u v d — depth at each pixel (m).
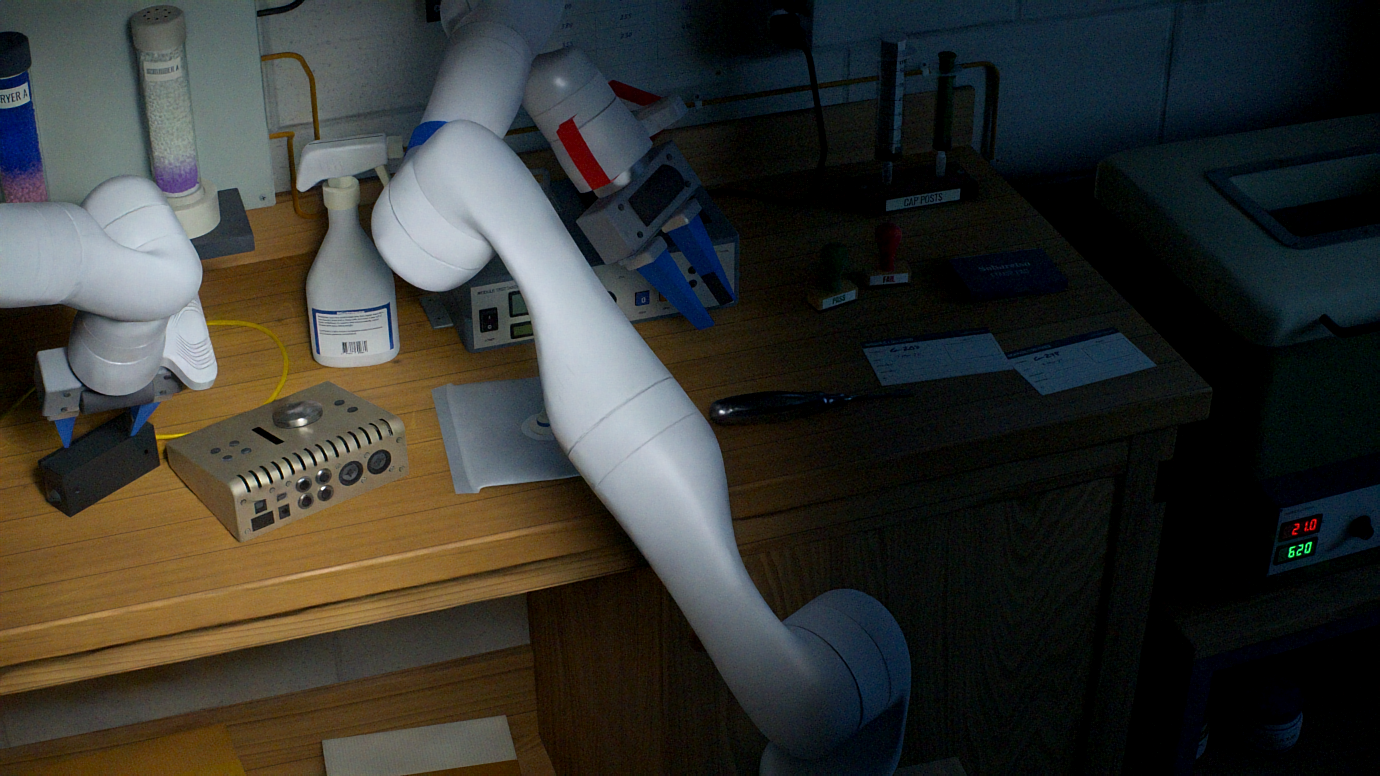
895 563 1.953
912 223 2.204
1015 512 1.971
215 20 1.889
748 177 2.282
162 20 1.800
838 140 2.295
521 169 1.504
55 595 1.685
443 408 1.904
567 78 1.757
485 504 1.794
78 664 1.730
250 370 1.970
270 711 2.444
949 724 2.095
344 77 2.082
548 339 1.453
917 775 1.779
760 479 1.824
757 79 2.240
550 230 1.482
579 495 1.805
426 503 1.795
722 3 2.176
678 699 1.946
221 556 1.731
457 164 1.465
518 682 2.544
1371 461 2.166
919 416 1.904
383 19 2.063
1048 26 2.325
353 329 1.947
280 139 2.094
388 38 2.076
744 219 2.211
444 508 1.789
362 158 1.869
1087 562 2.039
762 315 2.050
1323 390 2.102
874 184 2.234
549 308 1.454
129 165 1.934
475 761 2.433
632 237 1.784
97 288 1.408
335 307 1.933
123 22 1.859
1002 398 1.928
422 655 2.500
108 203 1.451
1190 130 2.468
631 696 2.075
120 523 1.768
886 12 2.248
